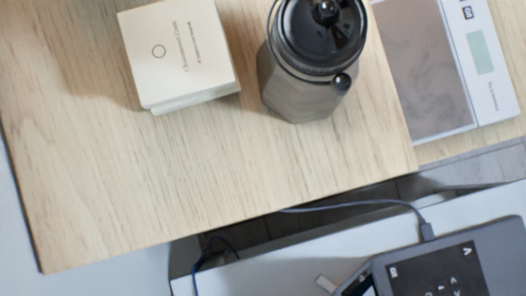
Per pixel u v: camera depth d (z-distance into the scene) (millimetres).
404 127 560
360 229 1163
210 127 559
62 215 556
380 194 1915
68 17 563
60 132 559
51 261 554
